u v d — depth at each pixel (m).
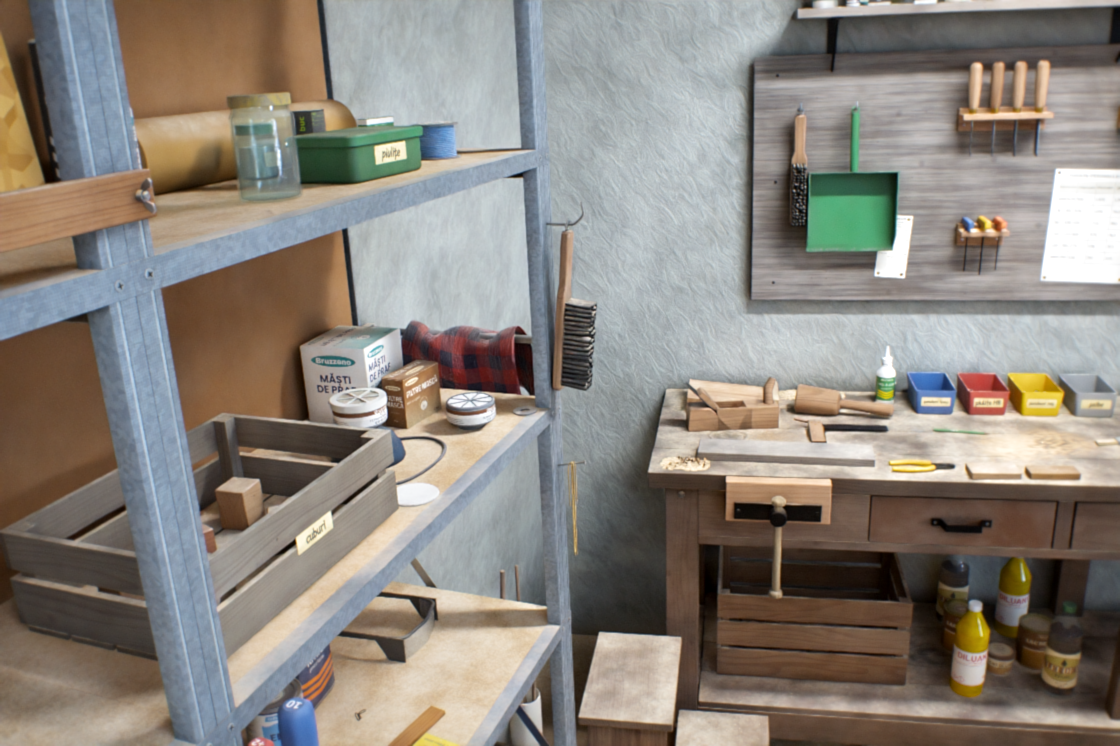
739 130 2.618
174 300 1.431
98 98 0.753
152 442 0.835
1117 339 2.602
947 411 2.566
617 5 2.575
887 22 2.465
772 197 2.628
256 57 1.566
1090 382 2.619
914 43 2.468
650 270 2.785
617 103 2.655
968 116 2.402
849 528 2.309
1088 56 2.374
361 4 1.898
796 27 2.509
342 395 1.569
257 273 1.609
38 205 0.690
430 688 1.731
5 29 1.129
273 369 1.668
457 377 1.900
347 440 1.356
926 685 2.549
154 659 1.052
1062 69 2.395
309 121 1.391
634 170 2.704
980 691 2.511
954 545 2.275
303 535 1.154
